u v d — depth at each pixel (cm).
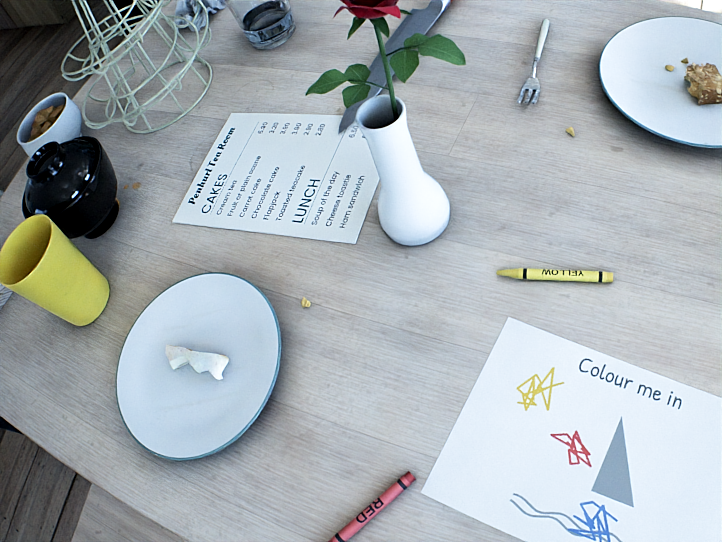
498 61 58.4
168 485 38.4
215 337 43.6
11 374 43.2
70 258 40.9
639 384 41.3
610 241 47.2
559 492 37.8
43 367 43.5
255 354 42.6
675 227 47.6
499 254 47.0
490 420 40.5
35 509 105.8
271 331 42.9
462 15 62.9
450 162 51.9
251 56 62.1
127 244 49.7
